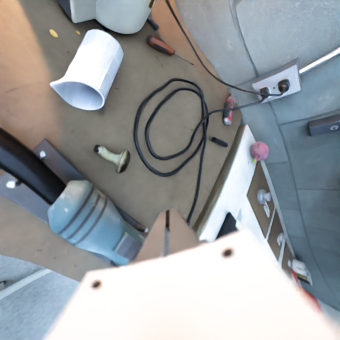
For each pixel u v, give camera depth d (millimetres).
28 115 186
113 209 179
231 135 505
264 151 532
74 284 922
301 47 358
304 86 403
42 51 199
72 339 52
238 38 396
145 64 316
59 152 213
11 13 189
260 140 642
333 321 1789
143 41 315
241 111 592
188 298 52
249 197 553
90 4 213
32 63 192
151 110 320
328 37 340
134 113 296
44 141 194
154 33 337
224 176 486
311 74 381
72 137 226
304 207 766
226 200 462
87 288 73
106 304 60
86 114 240
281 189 775
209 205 445
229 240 76
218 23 393
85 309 61
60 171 209
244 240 71
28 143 185
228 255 64
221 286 51
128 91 289
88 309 60
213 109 454
